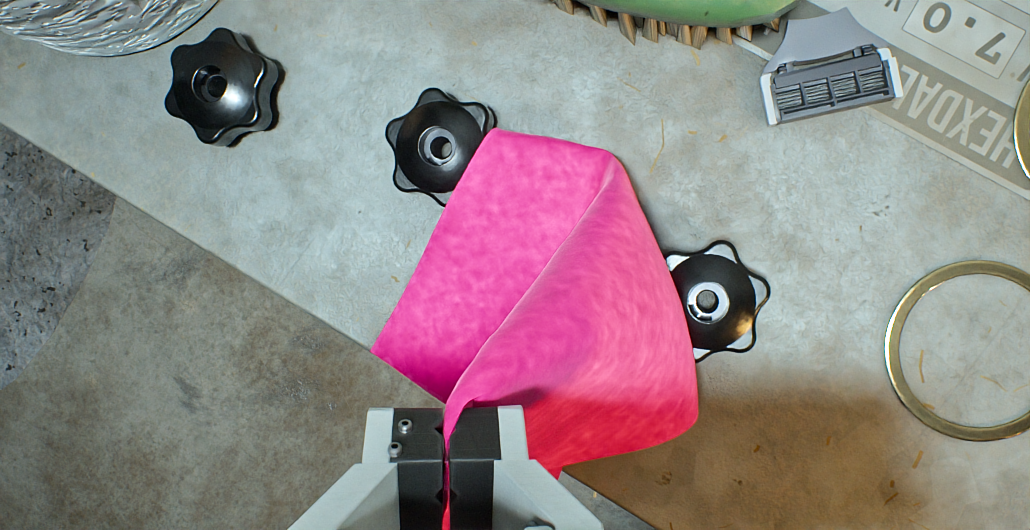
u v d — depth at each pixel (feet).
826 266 0.949
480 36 1.004
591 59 0.985
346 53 1.028
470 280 0.990
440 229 0.971
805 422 0.955
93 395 3.739
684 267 0.916
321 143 1.034
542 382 0.643
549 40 0.992
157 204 1.066
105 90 1.075
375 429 0.547
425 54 1.014
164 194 1.065
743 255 0.963
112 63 1.073
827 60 0.946
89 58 1.077
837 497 0.950
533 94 0.995
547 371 0.639
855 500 0.948
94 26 0.956
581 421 0.772
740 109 0.961
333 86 1.031
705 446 0.971
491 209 0.954
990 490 0.927
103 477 3.736
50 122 1.086
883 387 0.942
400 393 3.536
